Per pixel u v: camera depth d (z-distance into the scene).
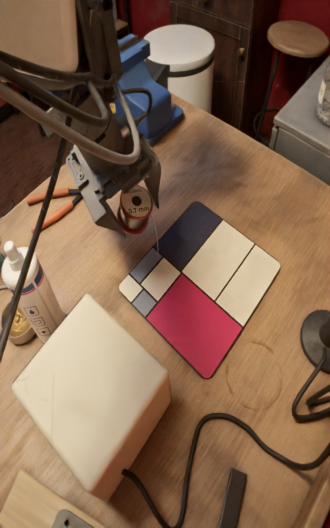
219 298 0.481
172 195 0.600
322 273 0.496
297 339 0.443
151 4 2.224
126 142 0.420
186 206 0.584
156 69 1.267
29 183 1.997
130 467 0.374
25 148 2.192
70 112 0.166
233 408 0.402
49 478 0.370
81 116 0.173
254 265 0.507
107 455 0.298
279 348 0.439
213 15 1.582
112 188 0.411
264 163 0.633
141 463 0.375
